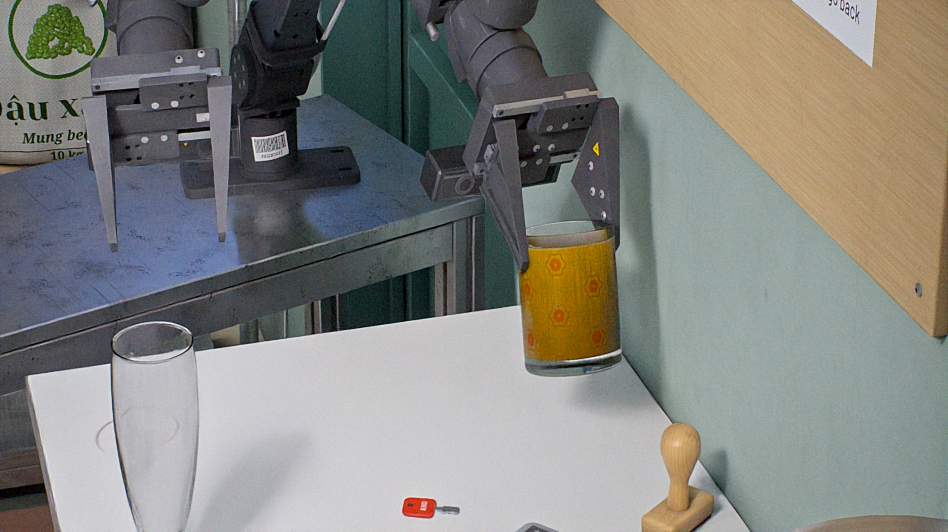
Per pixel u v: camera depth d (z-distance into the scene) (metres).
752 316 1.644
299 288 2.176
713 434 1.745
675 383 1.818
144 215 2.230
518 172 1.706
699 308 1.748
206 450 1.786
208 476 1.750
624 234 1.906
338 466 1.764
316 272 2.183
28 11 3.953
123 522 1.690
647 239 1.851
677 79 1.714
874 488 1.467
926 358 1.375
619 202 1.752
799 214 1.542
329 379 1.892
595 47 1.933
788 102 1.513
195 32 4.190
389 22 3.063
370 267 2.219
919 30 1.317
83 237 2.184
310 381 1.889
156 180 2.308
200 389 1.876
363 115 3.118
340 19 3.060
